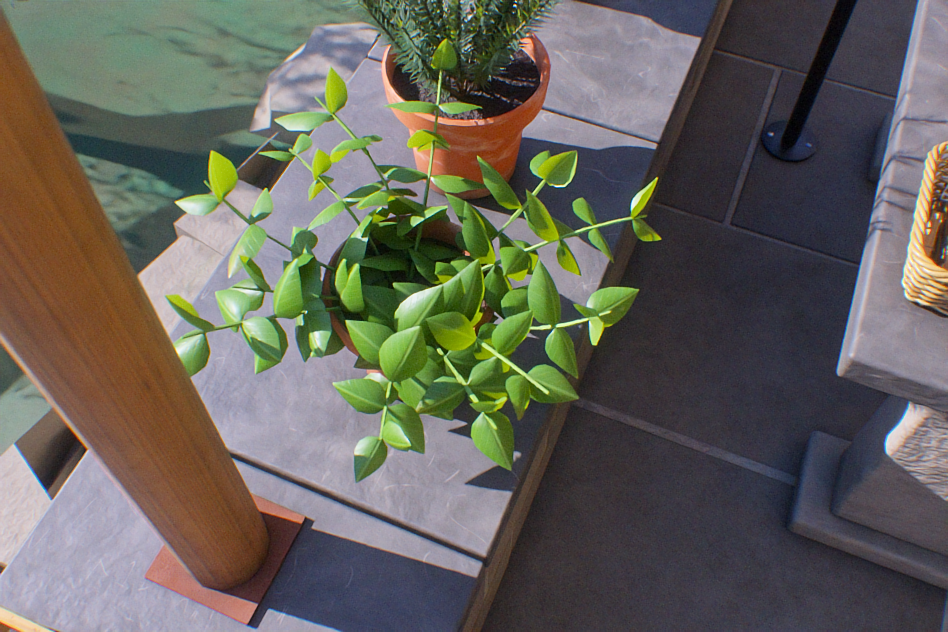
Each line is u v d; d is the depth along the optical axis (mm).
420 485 965
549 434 1403
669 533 1504
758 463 1575
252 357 1052
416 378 827
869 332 833
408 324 853
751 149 1983
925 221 818
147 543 930
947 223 895
